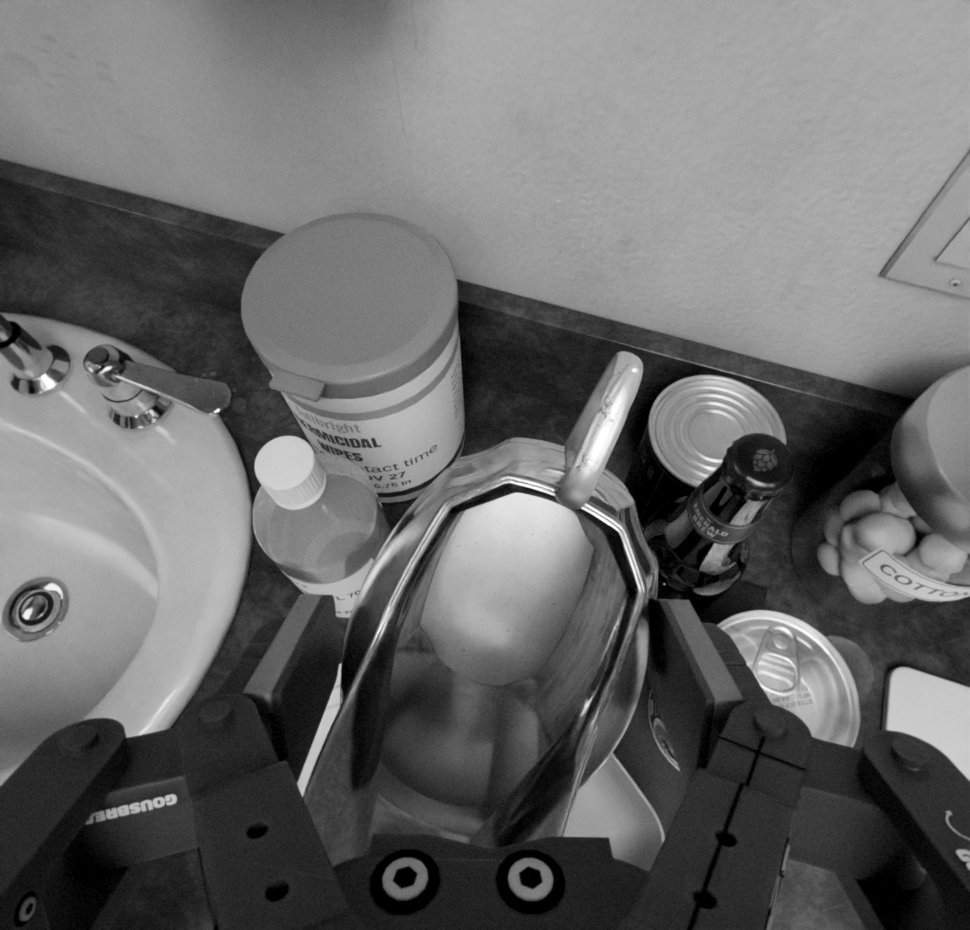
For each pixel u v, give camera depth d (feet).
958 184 0.995
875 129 0.983
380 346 1.188
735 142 1.072
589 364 1.610
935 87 0.909
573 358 1.611
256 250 1.667
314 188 1.496
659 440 1.325
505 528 0.663
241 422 1.806
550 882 0.250
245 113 1.372
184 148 1.527
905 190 1.046
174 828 0.326
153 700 1.431
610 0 0.952
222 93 1.346
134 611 2.026
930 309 1.222
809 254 1.207
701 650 0.402
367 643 0.458
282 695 0.362
